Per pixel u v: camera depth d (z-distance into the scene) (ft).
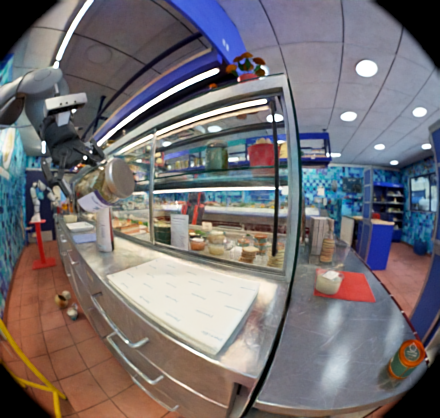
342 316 0.807
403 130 3.615
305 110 5.753
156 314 0.645
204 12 1.037
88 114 5.216
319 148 6.974
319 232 2.234
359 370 0.288
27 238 7.093
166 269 1.199
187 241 2.312
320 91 4.102
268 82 1.036
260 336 0.572
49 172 0.541
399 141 4.793
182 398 0.720
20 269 3.579
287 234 1.144
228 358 0.454
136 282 0.933
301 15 1.203
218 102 1.334
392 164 8.798
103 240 1.583
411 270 3.892
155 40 2.332
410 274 3.637
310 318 0.899
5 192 2.776
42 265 5.006
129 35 1.875
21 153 4.752
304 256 2.287
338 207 13.419
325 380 0.344
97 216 1.636
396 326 0.401
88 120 5.751
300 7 0.956
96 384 1.158
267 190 17.548
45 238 8.852
